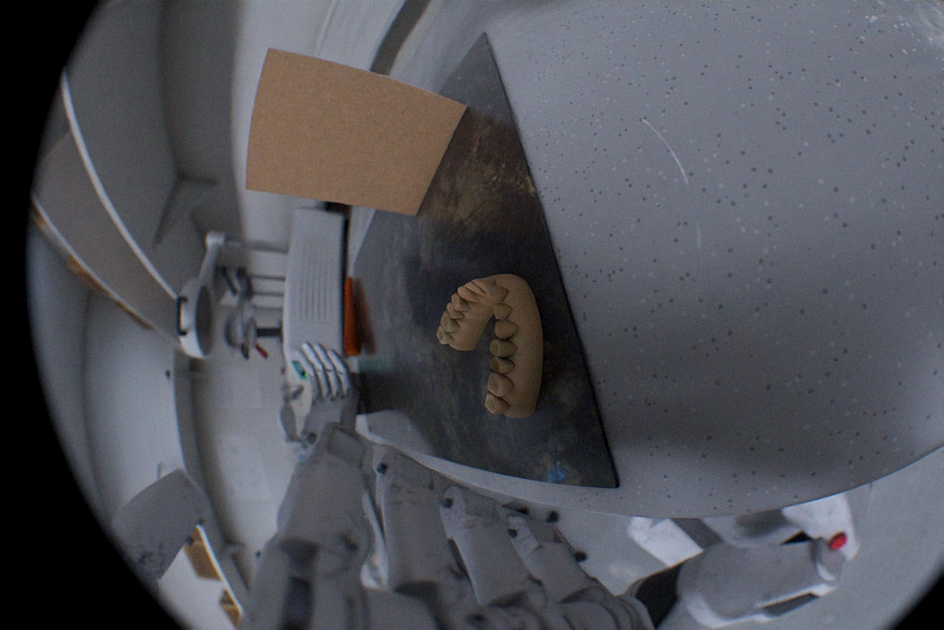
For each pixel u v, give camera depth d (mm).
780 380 57
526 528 60
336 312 535
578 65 121
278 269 890
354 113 154
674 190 86
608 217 104
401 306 253
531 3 158
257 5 187
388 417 289
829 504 229
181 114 234
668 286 86
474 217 167
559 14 134
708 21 73
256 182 141
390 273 288
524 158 139
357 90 144
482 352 150
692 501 66
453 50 252
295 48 300
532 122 141
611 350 98
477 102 183
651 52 92
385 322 294
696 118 80
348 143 166
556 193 125
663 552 454
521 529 61
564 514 1133
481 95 180
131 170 135
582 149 116
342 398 294
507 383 107
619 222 101
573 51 124
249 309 584
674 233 86
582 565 984
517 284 123
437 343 191
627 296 96
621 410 92
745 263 69
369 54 353
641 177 95
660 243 89
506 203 145
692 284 80
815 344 51
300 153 150
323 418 264
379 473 59
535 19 151
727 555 229
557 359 112
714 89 75
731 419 65
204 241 565
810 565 162
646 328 90
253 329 638
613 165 104
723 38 70
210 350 322
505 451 130
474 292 132
